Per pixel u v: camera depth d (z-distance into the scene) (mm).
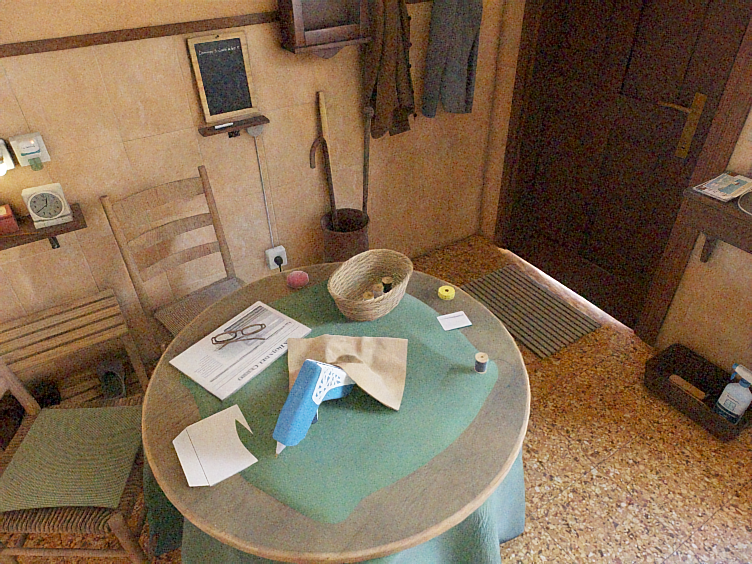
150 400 1181
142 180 1908
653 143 2035
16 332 1821
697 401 1953
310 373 1022
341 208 2415
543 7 2231
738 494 1767
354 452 1057
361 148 2369
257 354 1274
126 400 1560
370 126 2090
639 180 2130
